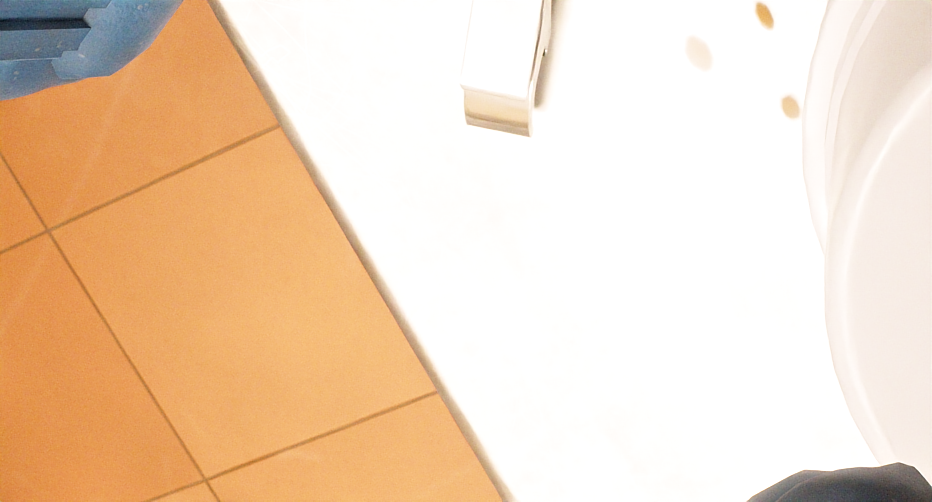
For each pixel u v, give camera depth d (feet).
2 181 4.936
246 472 5.120
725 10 1.233
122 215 4.902
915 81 0.871
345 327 4.894
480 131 1.298
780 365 1.319
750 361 1.322
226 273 4.904
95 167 4.865
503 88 1.224
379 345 4.894
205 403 5.064
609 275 1.319
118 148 4.832
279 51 1.306
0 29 0.571
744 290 1.303
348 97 1.308
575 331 1.340
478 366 1.366
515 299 1.340
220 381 5.029
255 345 4.967
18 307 5.070
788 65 1.238
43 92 4.815
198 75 4.711
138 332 5.024
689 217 1.291
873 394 0.930
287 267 4.862
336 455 5.043
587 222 1.308
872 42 0.968
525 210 1.314
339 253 4.818
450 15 1.272
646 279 1.315
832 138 1.014
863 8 1.003
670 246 1.302
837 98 1.005
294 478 5.097
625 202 1.297
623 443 1.366
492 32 1.217
